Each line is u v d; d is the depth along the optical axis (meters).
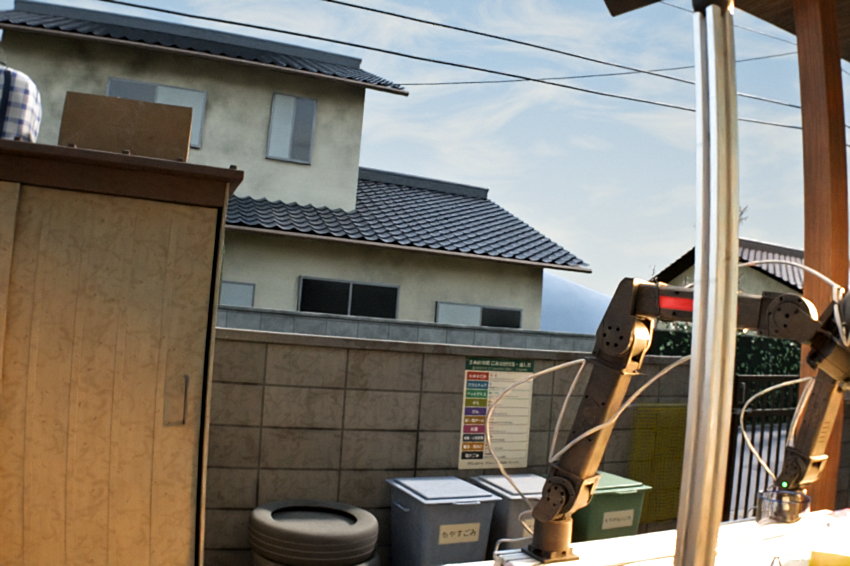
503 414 3.551
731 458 4.146
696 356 0.391
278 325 7.786
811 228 1.838
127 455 2.185
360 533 2.646
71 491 2.096
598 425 0.978
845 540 0.990
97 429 2.152
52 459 2.083
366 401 3.263
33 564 2.022
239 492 2.993
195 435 2.284
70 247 2.155
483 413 3.505
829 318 0.818
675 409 3.910
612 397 0.973
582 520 3.182
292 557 2.526
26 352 2.075
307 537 2.538
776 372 11.055
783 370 10.951
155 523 2.201
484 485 3.190
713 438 0.375
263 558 2.606
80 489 2.112
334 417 3.196
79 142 2.315
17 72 2.285
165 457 2.237
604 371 0.983
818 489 1.703
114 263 2.212
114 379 2.185
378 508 3.251
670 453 4.004
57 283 2.131
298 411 3.129
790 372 11.215
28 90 2.303
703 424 0.378
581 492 0.998
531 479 3.295
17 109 2.274
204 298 2.328
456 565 1.050
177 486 2.245
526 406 3.609
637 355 0.995
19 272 2.081
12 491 2.018
